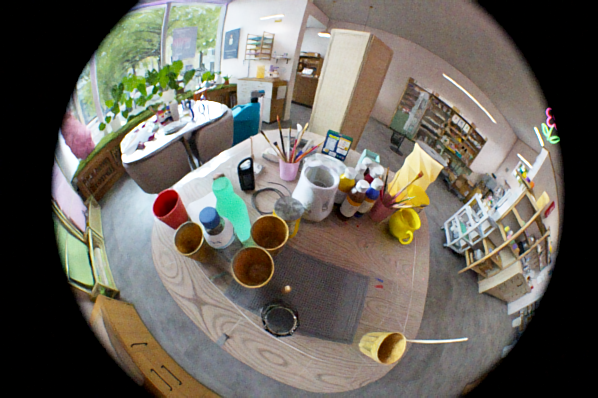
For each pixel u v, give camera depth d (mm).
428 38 1377
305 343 221
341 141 659
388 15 1301
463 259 1269
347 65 1023
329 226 462
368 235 465
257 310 257
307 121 2965
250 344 194
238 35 1617
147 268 611
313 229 444
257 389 290
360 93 1207
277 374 147
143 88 889
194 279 260
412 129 2490
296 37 1491
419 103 2056
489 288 654
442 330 608
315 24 2725
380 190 441
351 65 999
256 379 360
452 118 2901
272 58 1904
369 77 1082
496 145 2123
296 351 203
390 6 898
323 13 2178
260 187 513
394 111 4174
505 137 1612
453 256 1294
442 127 3323
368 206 454
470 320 556
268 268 314
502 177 2156
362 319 276
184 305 203
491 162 2603
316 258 380
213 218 185
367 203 444
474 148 2958
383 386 307
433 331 632
